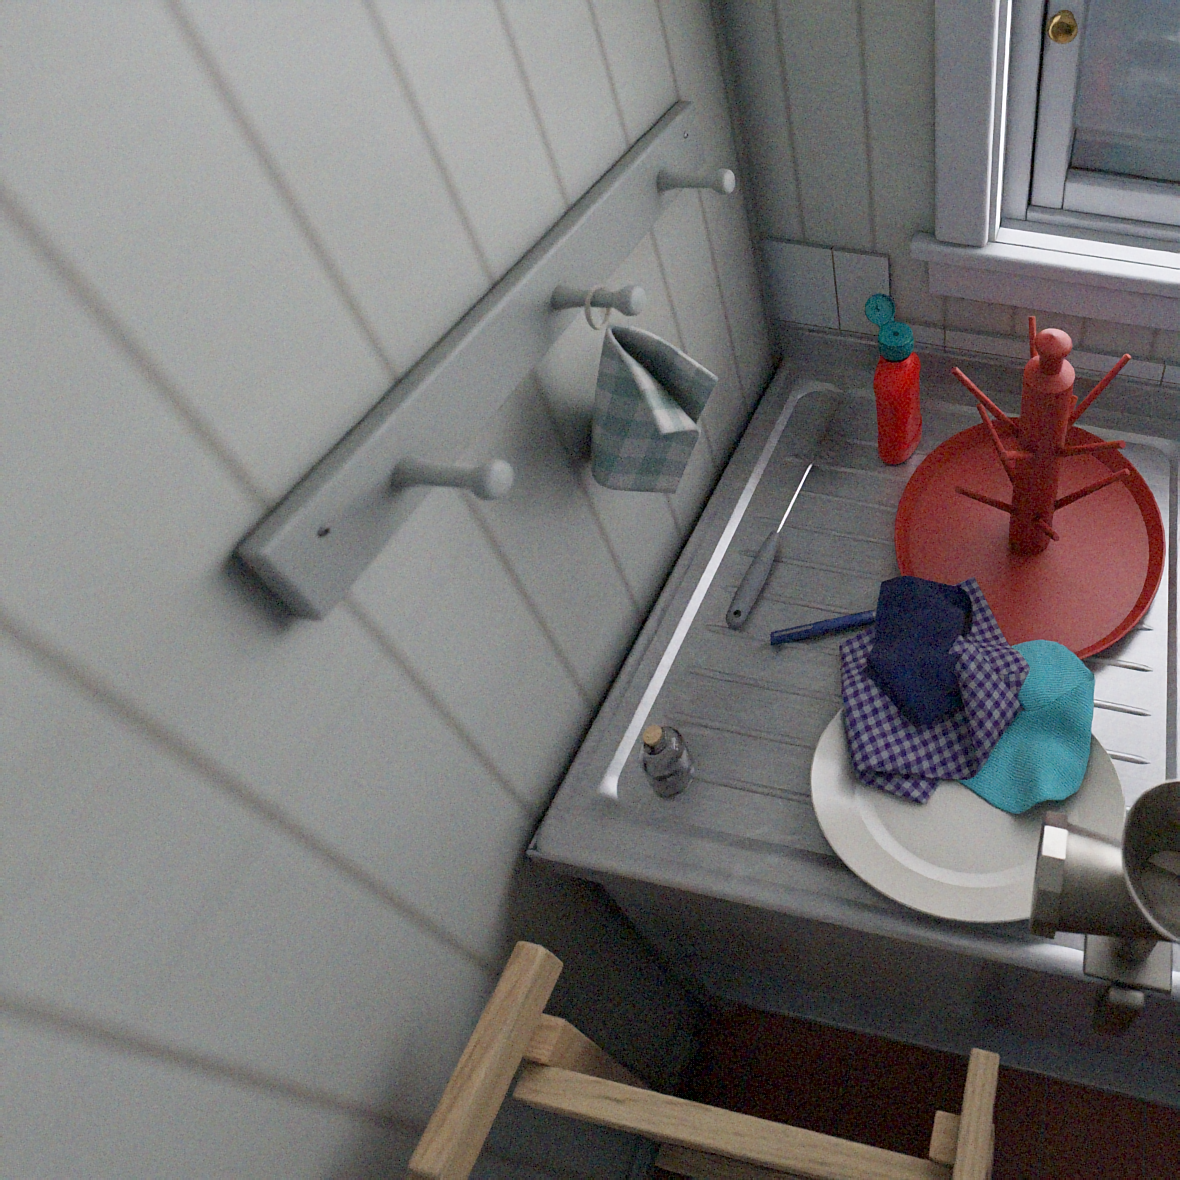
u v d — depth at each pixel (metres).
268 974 0.503
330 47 0.457
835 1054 1.267
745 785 0.792
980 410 0.967
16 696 0.357
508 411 0.647
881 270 1.090
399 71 0.504
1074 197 1.056
